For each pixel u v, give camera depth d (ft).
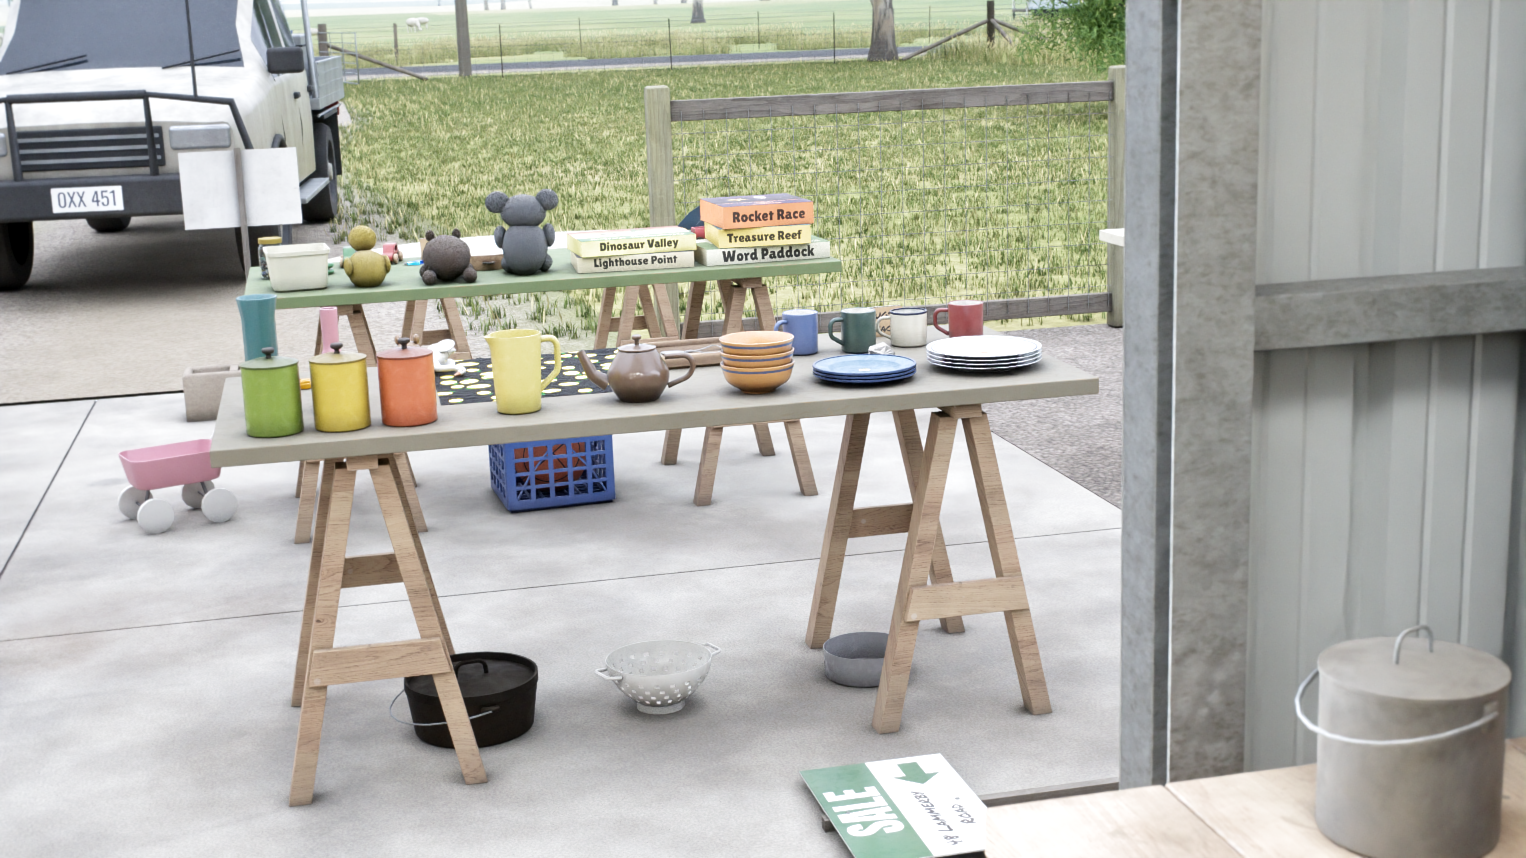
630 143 72.000
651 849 11.684
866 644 14.879
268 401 11.933
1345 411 6.349
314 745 12.447
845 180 54.026
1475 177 6.280
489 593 16.930
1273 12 6.000
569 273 18.983
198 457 19.457
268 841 11.982
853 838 11.526
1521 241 6.371
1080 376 13.057
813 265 19.173
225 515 19.637
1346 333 6.031
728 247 19.168
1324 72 6.075
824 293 31.761
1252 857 5.034
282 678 14.931
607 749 13.282
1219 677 5.973
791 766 12.879
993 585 13.289
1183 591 5.879
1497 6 6.172
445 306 23.792
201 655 15.537
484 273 19.191
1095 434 22.225
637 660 14.324
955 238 39.255
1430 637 5.084
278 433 11.989
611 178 55.870
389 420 12.194
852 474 14.968
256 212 24.640
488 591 17.003
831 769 12.570
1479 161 6.271
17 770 13.264
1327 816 5.104
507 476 19.483
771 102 27.246
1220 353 5.738
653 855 11.601
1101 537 18.021
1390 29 6.159
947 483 20.208
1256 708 6.517
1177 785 5.504
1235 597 5.926
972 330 14.320
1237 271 5.695
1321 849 5.067
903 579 13.298
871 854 11.303
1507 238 6.356
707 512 19.380
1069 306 28.982
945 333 14.457
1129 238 5.990
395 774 12.971
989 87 27.960
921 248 39.076
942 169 56.136
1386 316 6.051
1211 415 5.775
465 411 12.595
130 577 17.791
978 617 15.828
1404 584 6.544
